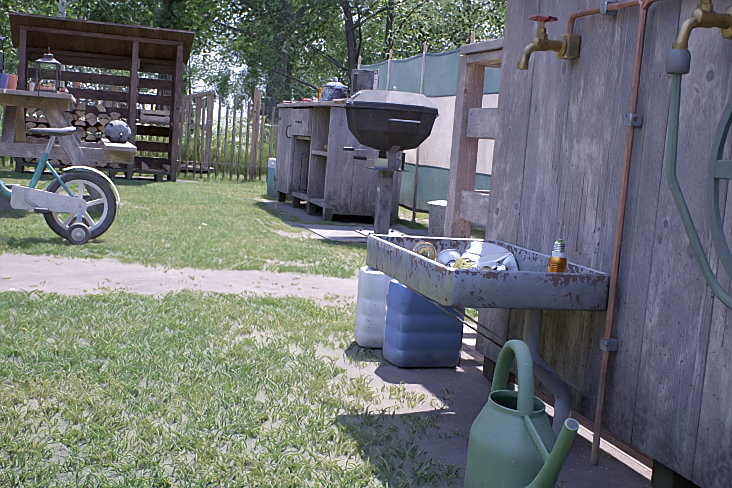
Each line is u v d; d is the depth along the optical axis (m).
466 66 3.072
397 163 6.022
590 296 1.883
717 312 1.601
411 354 2.605
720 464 1.578
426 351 2.622
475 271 1.806
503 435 1.524
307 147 7.821
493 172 2.506
